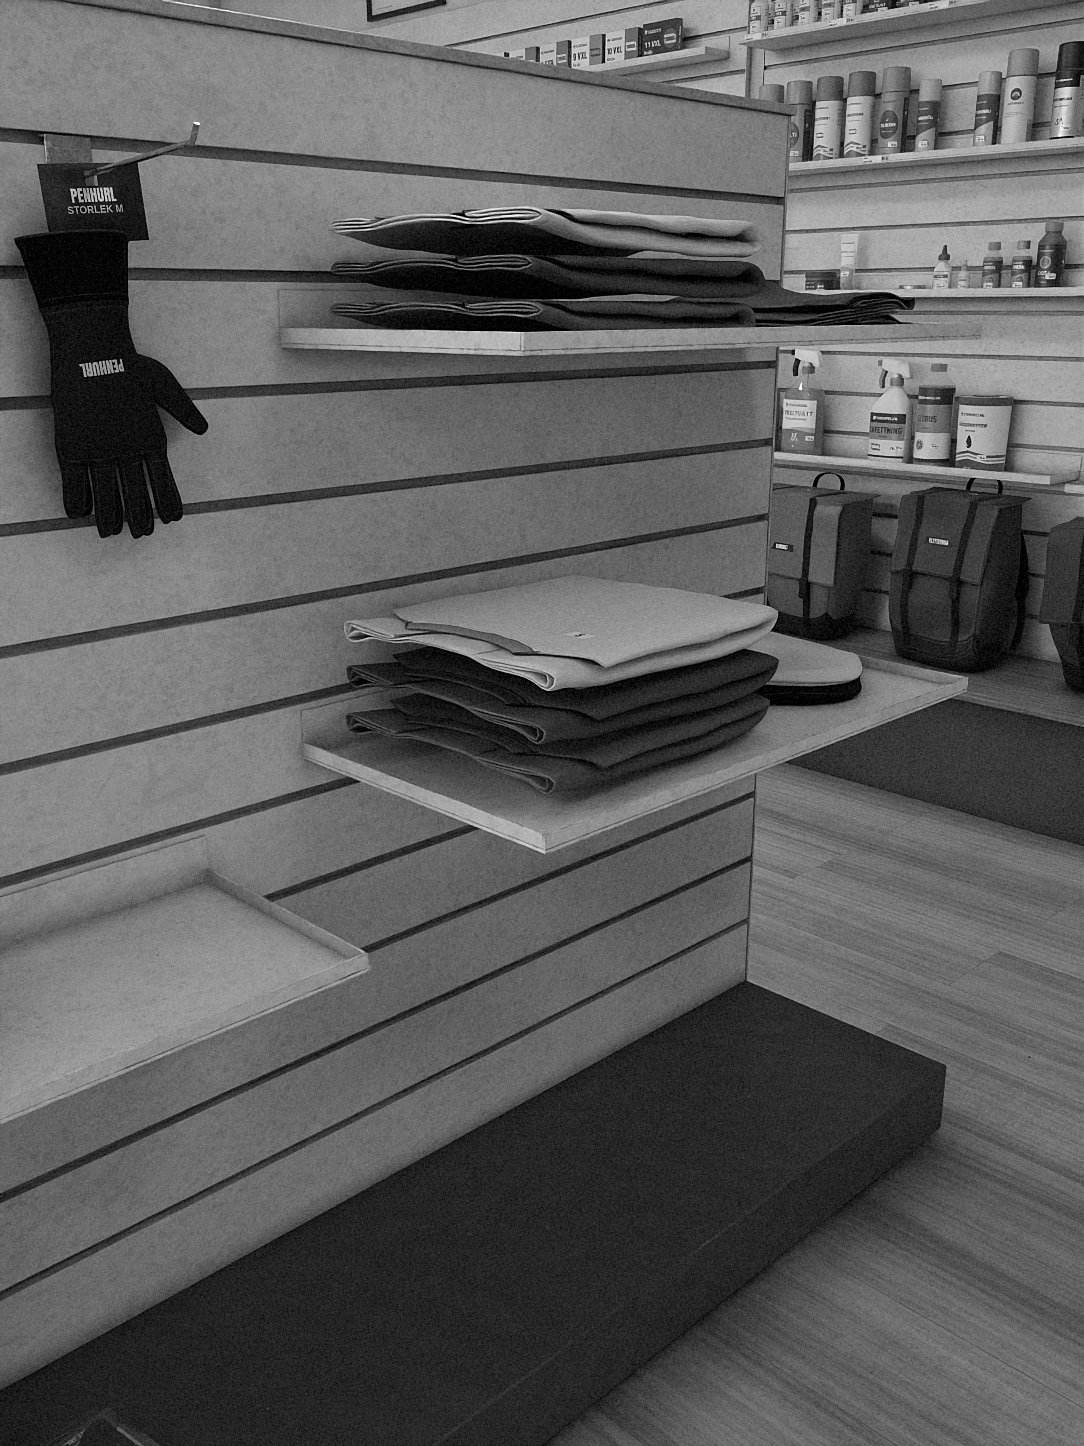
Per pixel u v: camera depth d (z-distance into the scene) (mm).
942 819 3055
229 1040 1399
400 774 1330
